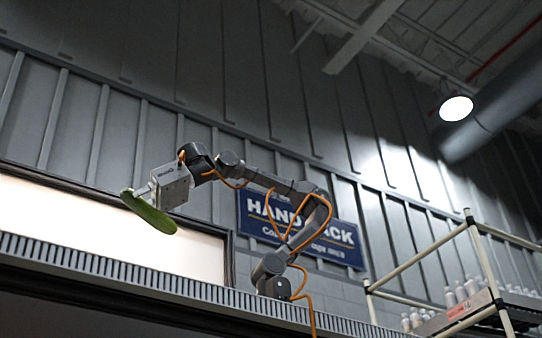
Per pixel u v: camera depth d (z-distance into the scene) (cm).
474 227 242.9
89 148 383.1
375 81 675.0
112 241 243.7
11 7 407.8
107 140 395.9
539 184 773.4
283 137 507.9
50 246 98.1
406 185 578.3
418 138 652.5
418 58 613.3
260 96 524.6
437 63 726.1
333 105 588.7
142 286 103.4
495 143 759.3
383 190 549.2
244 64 540.2
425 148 647.9
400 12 662.1
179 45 493.4
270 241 424.0
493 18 683.9
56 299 100.0
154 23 498.4
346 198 513.4
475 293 230.8
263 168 472.6
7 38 394.4
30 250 95.3
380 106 645.5
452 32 695.5
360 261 468.9
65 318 113.7
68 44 418.4
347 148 553.4
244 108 500.4
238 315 114.7
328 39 660.2
